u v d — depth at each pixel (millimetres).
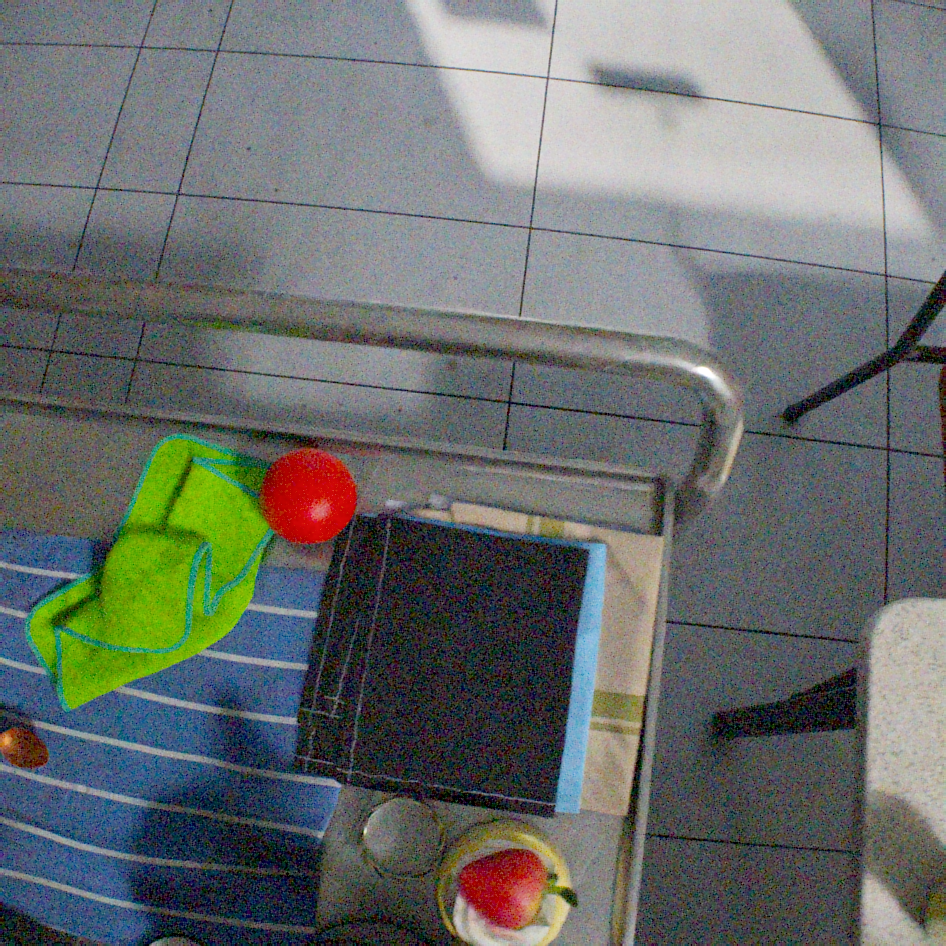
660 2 1763
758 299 1592
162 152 1677
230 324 546
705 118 1690
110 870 562
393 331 539
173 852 573
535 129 1683
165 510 631
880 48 1738
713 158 1667
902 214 1638
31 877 568
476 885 514
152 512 629
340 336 544
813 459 1516
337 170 1662
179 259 1617
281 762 590
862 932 645
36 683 603
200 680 604
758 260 1612
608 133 1680
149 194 1653
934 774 674
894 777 674
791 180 1655
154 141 1684
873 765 677
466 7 1760
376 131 1683
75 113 1704
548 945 560
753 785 1380
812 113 1696
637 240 1623
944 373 1075
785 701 1060
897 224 1632
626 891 563
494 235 1625
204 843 576
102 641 585
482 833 553
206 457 639
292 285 1602
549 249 1617
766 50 1733
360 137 1680
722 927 1325
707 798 1376
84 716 597
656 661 595
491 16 1753
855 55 1732
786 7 1763
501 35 1741
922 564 1468
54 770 587
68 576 622
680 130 1682
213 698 600
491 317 541
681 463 1515
